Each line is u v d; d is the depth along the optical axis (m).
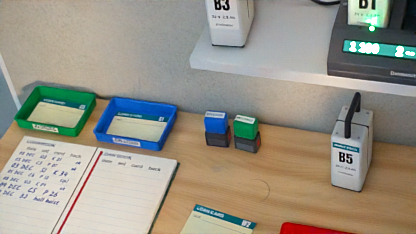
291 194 1.440
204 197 1.466
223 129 1.519
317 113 1.537
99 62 1.667
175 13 1.488
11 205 1.505
